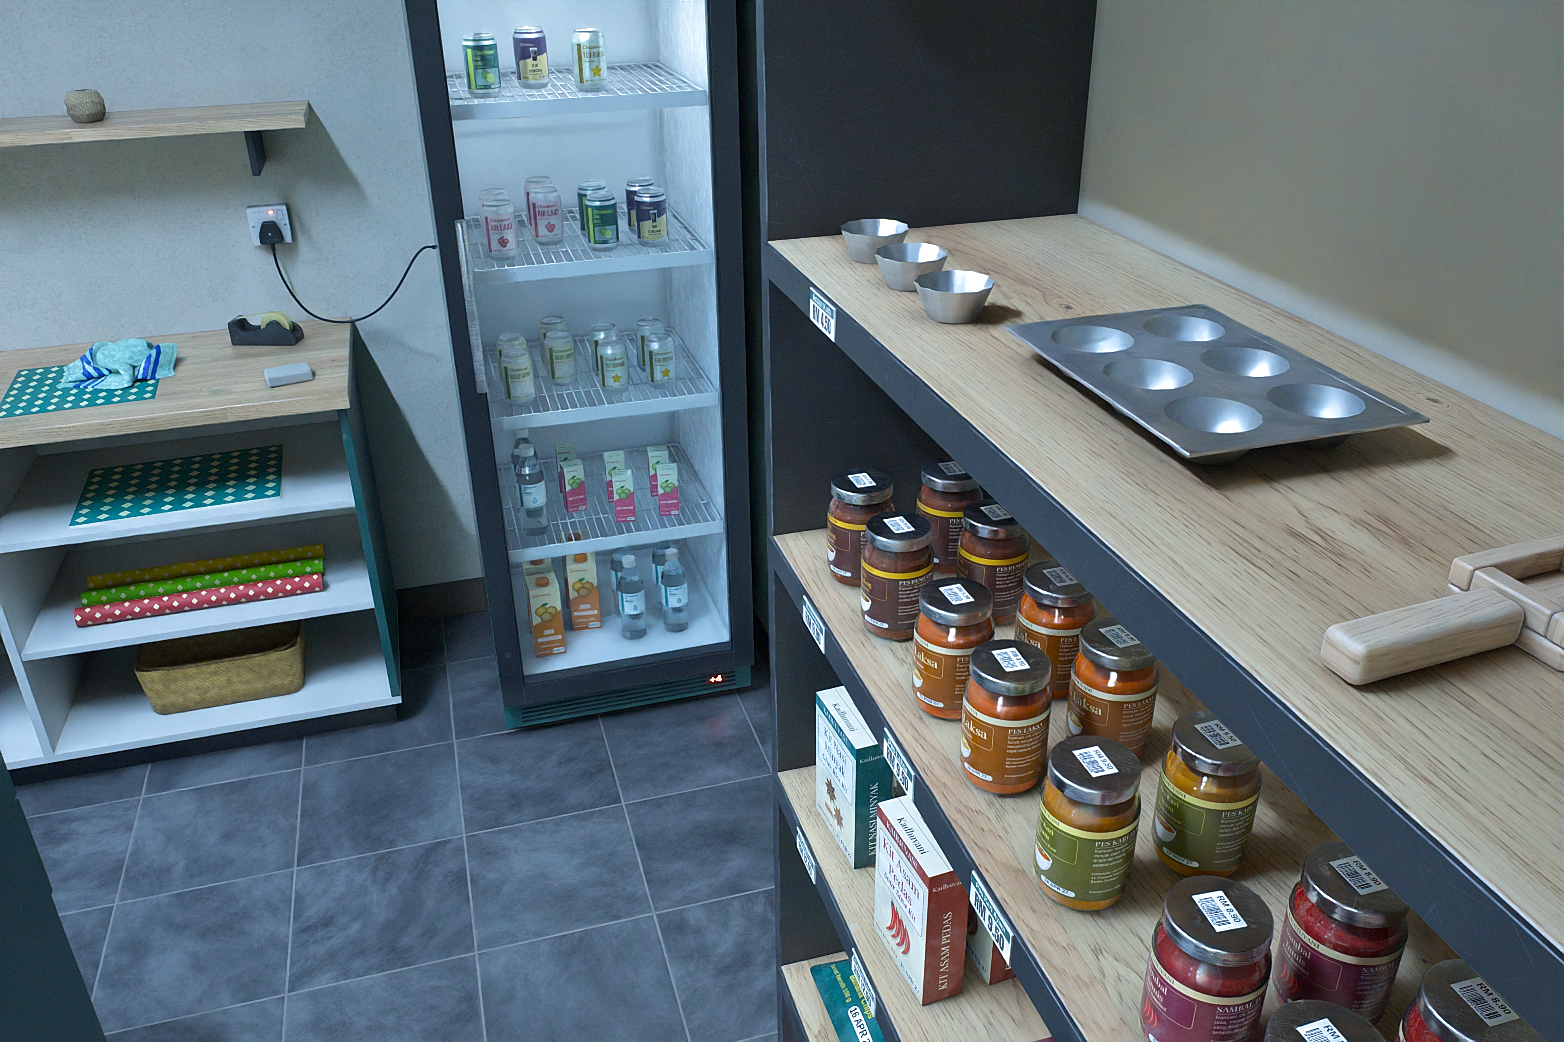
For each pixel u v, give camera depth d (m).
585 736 2.962
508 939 2.395
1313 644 0.593
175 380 2.641
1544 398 0.812
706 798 2.756
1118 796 0.852
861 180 1.269
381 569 2.942
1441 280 0.881
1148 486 0.748
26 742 2.803
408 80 2.830
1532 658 0.579
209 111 2.663
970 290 1.053
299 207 2.882
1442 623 0.564
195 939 2.403
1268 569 0.657
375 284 3.006
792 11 1.176
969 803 1.008
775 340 1.319
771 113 1.213
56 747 2.786
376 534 2.947
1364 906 0.750
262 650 3.121
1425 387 0.885
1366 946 0.757
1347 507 0.720
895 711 1.120
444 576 3.396
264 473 2.816
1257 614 0.617
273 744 2.949
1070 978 0.846
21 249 2.755
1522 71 0.792
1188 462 0.778
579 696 2.956
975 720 0.993
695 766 2.856
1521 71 0.793
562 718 2.970
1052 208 1.344
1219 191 1.110
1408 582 0.643
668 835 2.650
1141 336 0.912
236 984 2.303
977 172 1.301
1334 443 0.787
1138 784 0.864
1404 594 0.632
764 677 3.171
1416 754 0.518
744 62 2.597
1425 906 0.478
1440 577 0.647
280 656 2.892
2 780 1.677
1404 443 0.799
